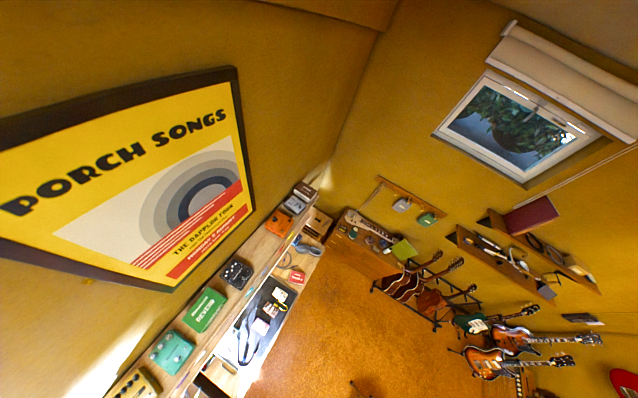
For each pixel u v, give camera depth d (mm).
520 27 593
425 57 862
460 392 1696
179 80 220
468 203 1268
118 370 431
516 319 1819
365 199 1831
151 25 173
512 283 1522
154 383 458
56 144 147
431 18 749
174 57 211
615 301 1063
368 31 754
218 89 280
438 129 1125
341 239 1873
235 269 709
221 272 720
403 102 1063
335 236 1897
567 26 481
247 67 322
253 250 812
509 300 1685
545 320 1583
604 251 925
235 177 463
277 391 1444
